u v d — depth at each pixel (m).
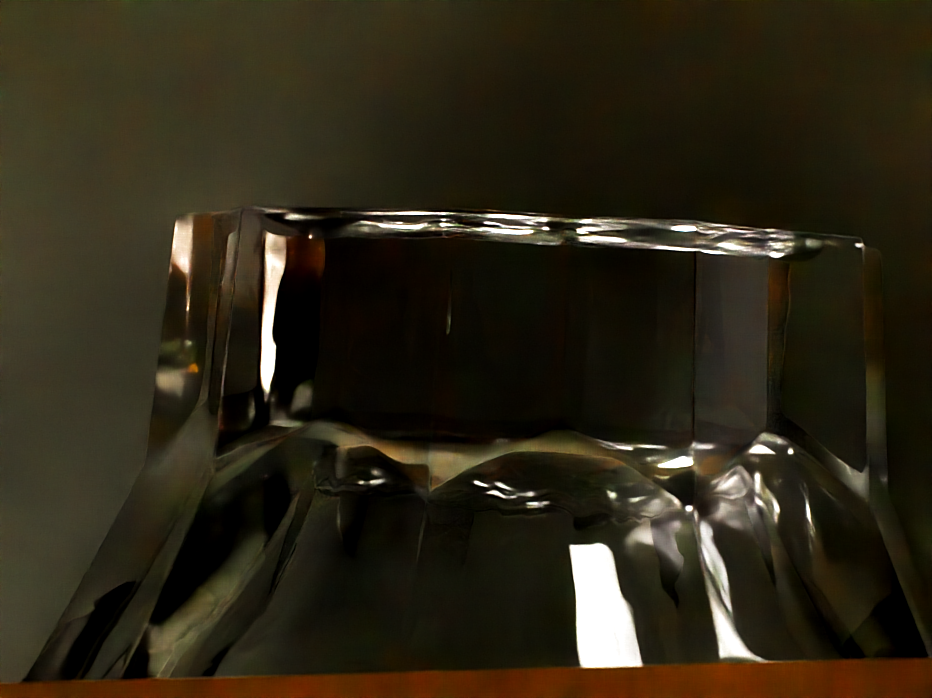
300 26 0.125
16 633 0.134
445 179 0.128
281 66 0.125
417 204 0.128
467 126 0.127
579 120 0.127
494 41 0.126
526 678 0.067
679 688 0.065
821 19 0.126
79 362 0.130
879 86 0.128
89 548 0.133
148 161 0.126
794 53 0.127
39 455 0.131
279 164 0.127
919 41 0.127
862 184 0.129
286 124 0.126
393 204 0.128
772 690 0.065
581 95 0.127
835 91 0.128
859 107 0.128
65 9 0.124
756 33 0.126
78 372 0.130
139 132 0.126
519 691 0.065
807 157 0.129
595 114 0.127
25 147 0.126
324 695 0.065
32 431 0.131
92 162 0.126
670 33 0.126
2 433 0.131
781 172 0.129
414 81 0.126
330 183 0.127
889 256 0.131
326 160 0.127
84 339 0.129
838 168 0.129
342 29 0.125
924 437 0.134
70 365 0.130
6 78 0.125
